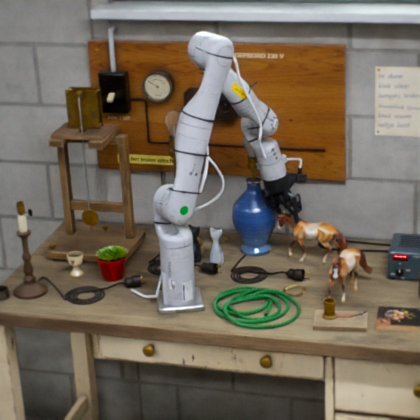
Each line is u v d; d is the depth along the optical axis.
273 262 3.312
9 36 3.494
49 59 3.488
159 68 3.374
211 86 2.862
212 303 3.083
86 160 3.590
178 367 3.800
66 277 3.285
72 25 3.422
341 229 3.441
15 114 3.596
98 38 3.415
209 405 3.826
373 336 2.865
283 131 3.344
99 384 3.918
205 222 3.559
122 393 3.906
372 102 3.258
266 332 2.913
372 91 3.246
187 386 3.822
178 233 2.995
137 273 3.287
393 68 3.202
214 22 3.297
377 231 3.411
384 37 3.176
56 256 3.377
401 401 2.900
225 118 3.327
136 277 3.186
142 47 3.363
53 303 3.130
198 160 2.915
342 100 3.257
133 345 3.061
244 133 3.120
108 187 3.605
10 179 3.695
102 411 3.960
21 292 3.170
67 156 3.407
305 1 3.243
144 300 3.120
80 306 3.105
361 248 3.374
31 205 3.712
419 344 2.816
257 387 3.744
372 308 3.009
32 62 3.508
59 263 3.380
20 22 3.465
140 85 3.413
